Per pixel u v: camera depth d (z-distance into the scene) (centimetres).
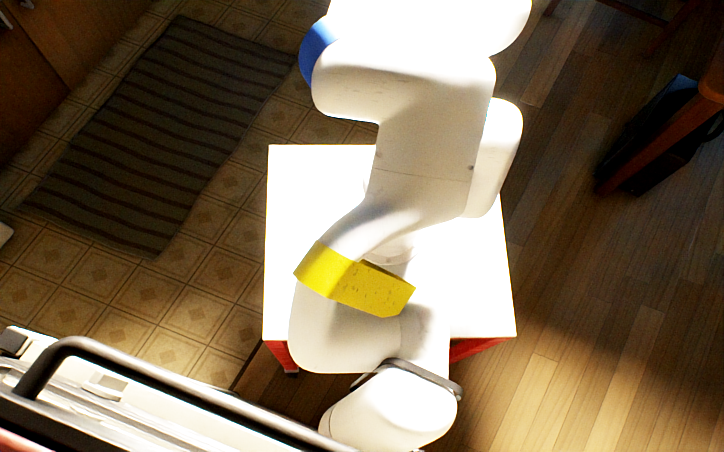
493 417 171.7
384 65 48.8
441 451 167.6
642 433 172.3
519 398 174.0
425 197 50.6
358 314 53.1
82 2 177.1
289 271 106.0
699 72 220.5
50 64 178.5
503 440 169.5
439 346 54.5
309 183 112.5
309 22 219.1
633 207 198.7
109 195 189.5
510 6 55.6
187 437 40.9
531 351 179.2
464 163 51.1
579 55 220.3
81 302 177.3
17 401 28.6
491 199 79.7
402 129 50.3
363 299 51.8
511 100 211.5
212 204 190.9
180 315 177.4
